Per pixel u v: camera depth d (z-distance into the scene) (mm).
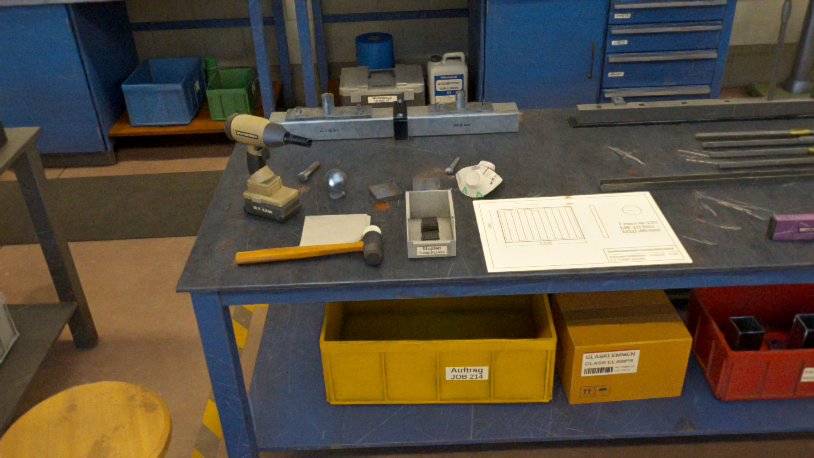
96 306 2801
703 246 1592
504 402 1989
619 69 3533
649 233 1642
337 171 1804
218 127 3719
